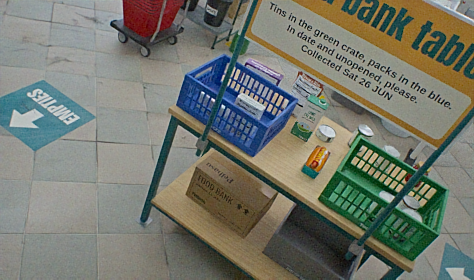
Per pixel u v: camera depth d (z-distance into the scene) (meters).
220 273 2.239
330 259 2.252
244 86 1.986
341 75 1.377
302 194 1.693
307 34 1.375
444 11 1.156
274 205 2.432
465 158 3.870
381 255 1.644
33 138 2.525
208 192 2.186
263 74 2.068
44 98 2.800
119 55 3.418
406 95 1.301
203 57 3.786
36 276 1.940
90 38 3.471
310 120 1.896
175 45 3.795
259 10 1.422
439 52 1.205
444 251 2.879
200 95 1.851
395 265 1.631
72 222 2.196
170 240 2.294
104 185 2.430
